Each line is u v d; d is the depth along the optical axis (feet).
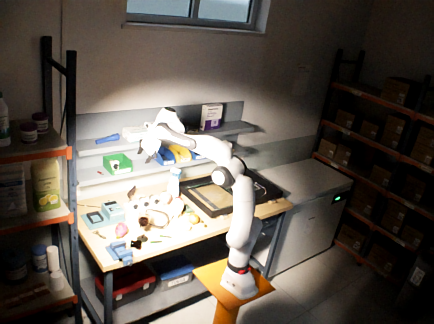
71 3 6.618
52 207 6.649
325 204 11.403
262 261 11.216
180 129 6.630
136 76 8.088
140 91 8.306
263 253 11.127
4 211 6.153
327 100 12.562
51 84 6.881
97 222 7.704
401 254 11.618
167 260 9.734
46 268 7.938
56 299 7.364
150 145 6.980
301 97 11.880
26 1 6.132
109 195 8.815
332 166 13.852
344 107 13.694
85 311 9.179
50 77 6.814
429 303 10.636
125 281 8.657
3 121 5.603
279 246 10.744
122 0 7.179
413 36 11.330
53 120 7.356
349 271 12.171
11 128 6.446
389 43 12.008
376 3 12.100
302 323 9.876
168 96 8.817
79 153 7.337
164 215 8.420
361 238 12.437
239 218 6.167
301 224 10.993
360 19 12.103
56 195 6.612
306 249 11.923
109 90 7.839
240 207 6.125
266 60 10.261
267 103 11.019
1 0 5.878
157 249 7.322
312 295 10.926
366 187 12.078
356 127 12.289
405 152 10.953
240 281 6.510
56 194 6.605
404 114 11.355
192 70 8.919
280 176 11.412
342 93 13.231
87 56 7.239
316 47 11.317
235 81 9.897
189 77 8.952
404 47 11.630
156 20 8.246
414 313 10.459
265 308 10.219
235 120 10.441
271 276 11.472
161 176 9.719
